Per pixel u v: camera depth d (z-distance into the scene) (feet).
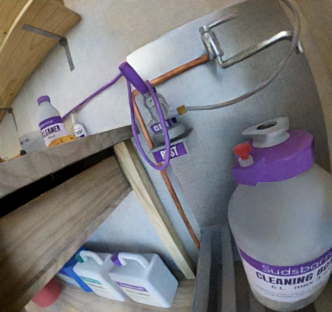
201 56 1.165
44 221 0.627
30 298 0.310
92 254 1.519
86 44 1.452
